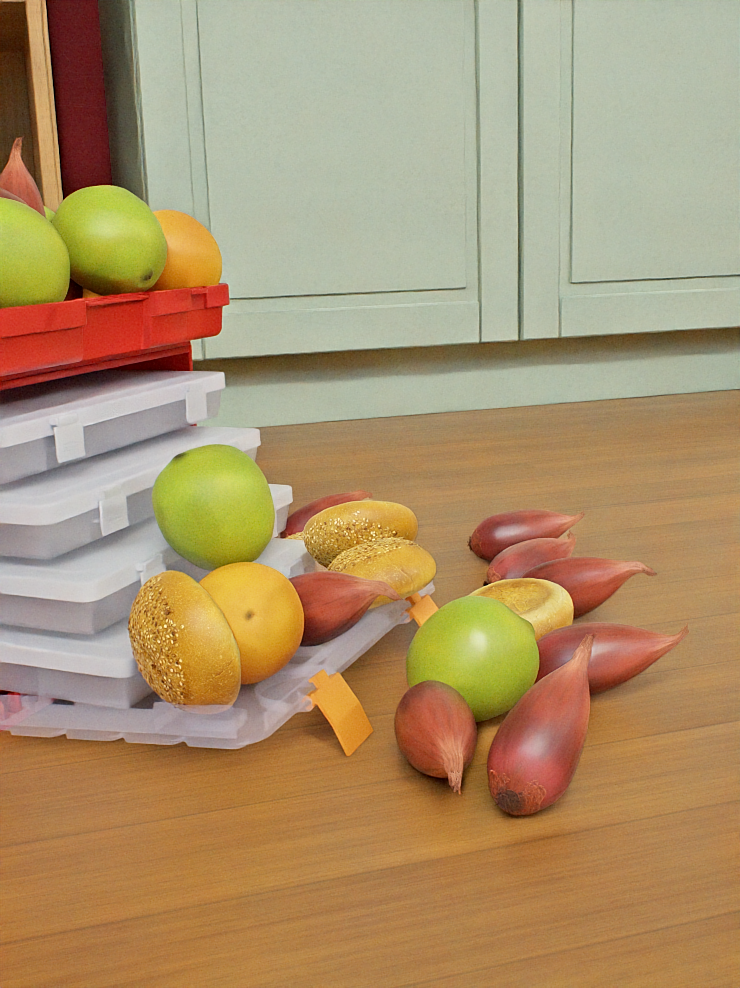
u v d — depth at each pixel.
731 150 1.621
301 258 1.474
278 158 1.440
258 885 0.466
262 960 0.418
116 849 0.496
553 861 0.476
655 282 1.634
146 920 0.444
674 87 1.576
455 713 0.530
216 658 0.535
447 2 1.461
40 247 0.607
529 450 1.344
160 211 0.753
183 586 0.546
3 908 0.455
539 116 1.526
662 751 0.572
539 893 0.454
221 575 0.596
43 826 0.518
